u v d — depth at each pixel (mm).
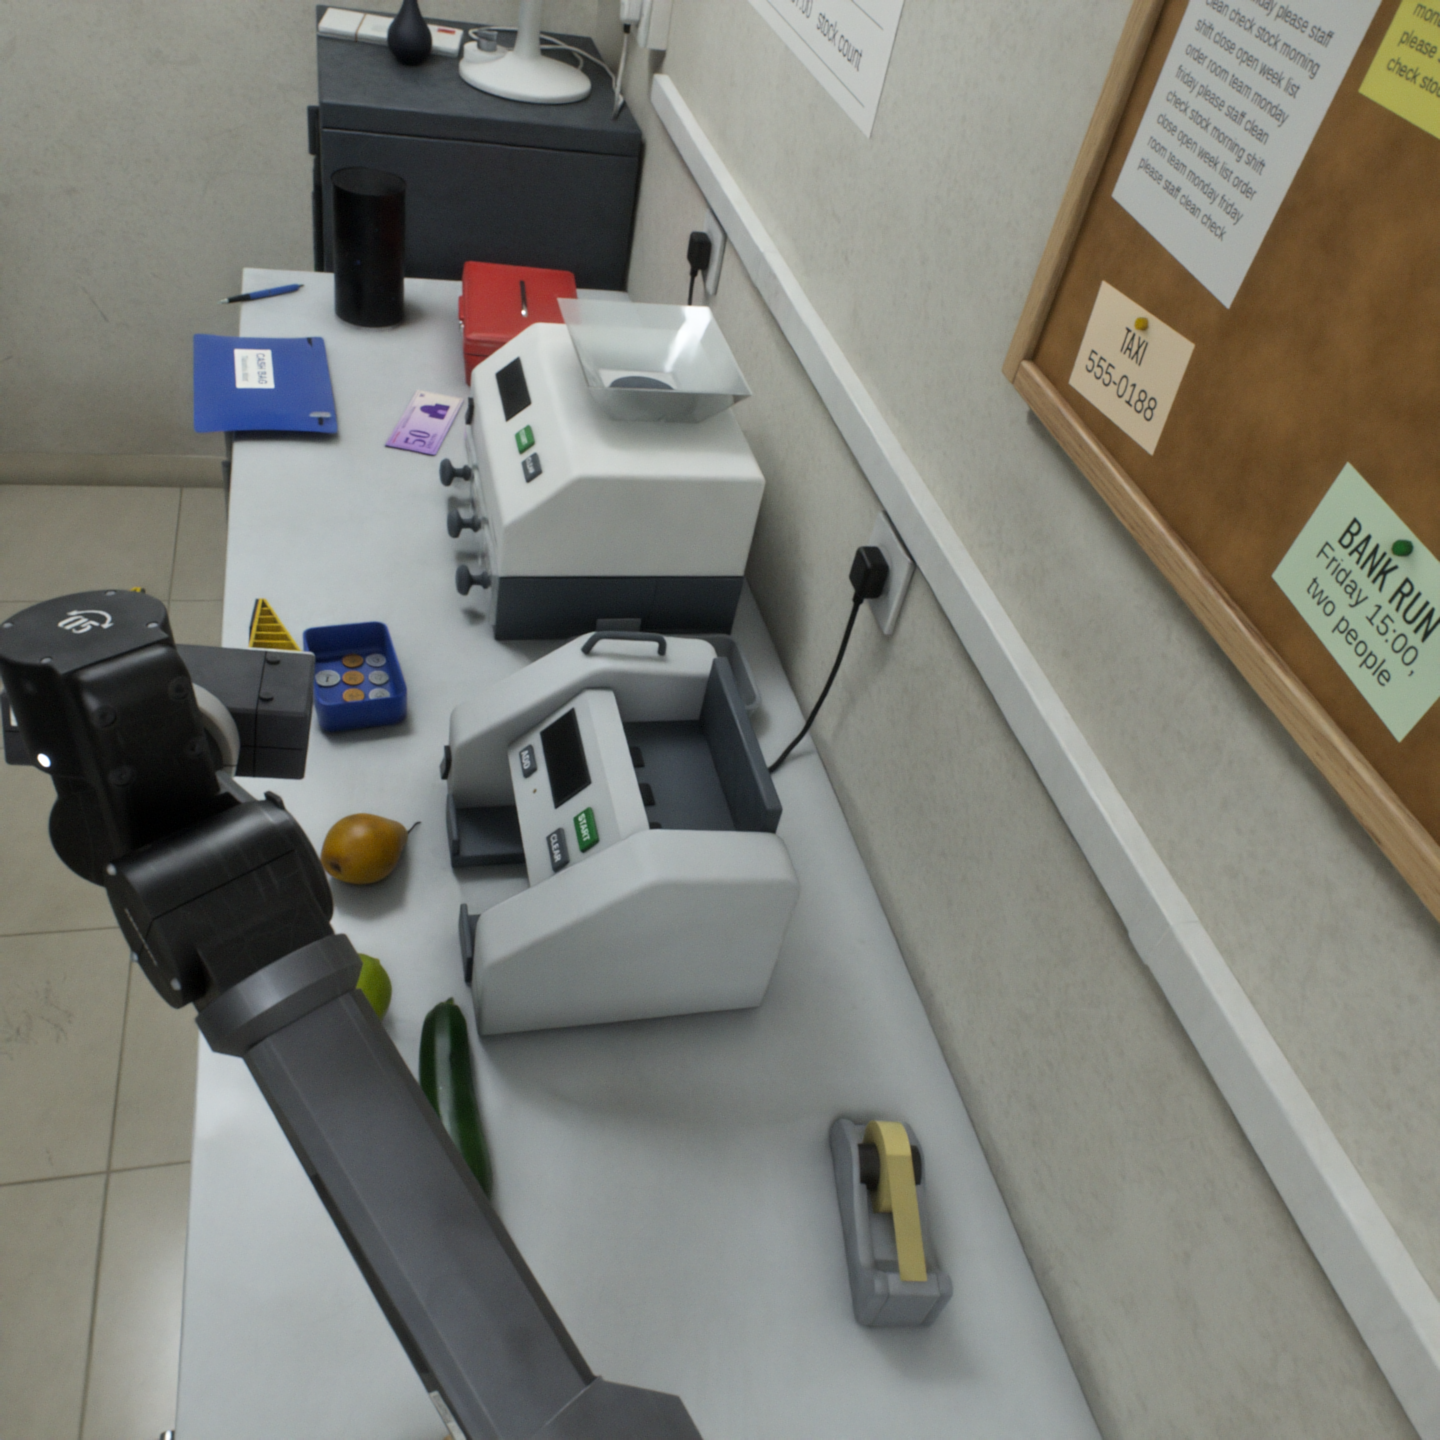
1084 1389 910
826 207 1297
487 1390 393
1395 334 597
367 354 1793
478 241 2024
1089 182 820
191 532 2643
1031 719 908
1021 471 951
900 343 1142
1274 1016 712
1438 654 578
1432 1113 611
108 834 475
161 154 2293
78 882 1961
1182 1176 795
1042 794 938
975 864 1040
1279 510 673
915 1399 868
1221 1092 725
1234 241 698
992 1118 1026
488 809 1169
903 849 1171
